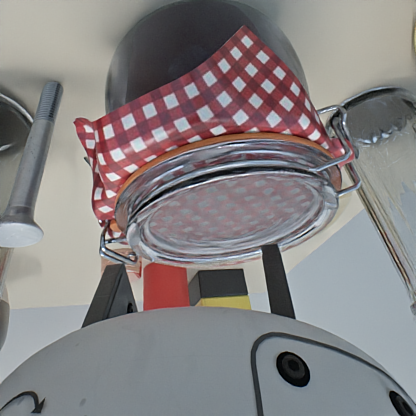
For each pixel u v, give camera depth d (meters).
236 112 0.110
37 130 0.180
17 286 0.422
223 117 0.108
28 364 0.052
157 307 0.385
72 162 0.268
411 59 0.238
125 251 0.384
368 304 0.653
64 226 0.335
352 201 0.380
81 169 0.276
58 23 0.184
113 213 0.139
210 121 0.108
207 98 0.108
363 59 0.232
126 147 0.114
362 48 0.225
